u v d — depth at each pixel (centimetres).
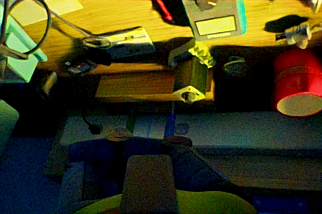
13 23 54.9
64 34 57.6
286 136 57.2
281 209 59.4
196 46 52.4
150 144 16.1
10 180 106.0
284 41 50.4
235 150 60.9
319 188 54.4
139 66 62.9
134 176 8.2
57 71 69.6
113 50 58.3
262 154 60.5
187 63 52.7
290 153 58.0
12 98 81.7
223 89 65.5
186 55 53.6
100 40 56.3
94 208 9.4
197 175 12.7
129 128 61.7
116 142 16.4
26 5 52.3
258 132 59.5
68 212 9.7
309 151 55.9
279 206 59.8
